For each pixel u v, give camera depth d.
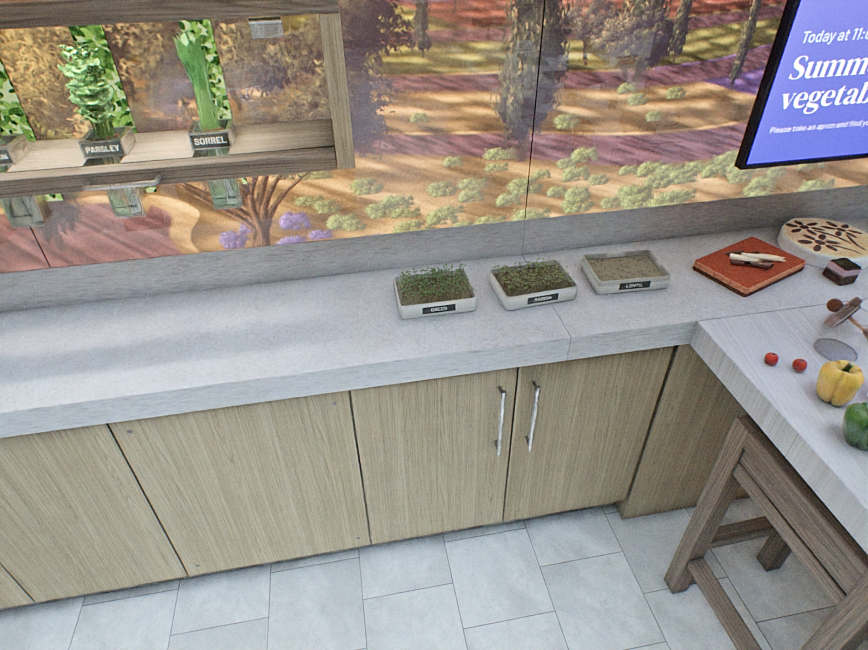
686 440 1.838
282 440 1.508
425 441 1.613
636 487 1.952
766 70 1.292
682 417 1.760
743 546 1.975
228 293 1.632
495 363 1.458
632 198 1.728
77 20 1.018
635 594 1.849
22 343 1.467
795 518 1.274
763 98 1.313
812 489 1.242
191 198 1.486
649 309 1.538
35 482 1.440
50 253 1.507
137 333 1.492
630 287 1.590
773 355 1.341
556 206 1.697
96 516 1.556
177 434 1.428
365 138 1.473
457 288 1.579
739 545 1.979
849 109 1.367
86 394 1.315
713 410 1.767
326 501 1.696
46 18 1.008
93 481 1.474
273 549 1.793
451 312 1.529
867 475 1.101
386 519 1.804
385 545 2.001
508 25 1.371
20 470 1.407
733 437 1.432
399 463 1.650
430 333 1.472
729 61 1.524
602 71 1.479
